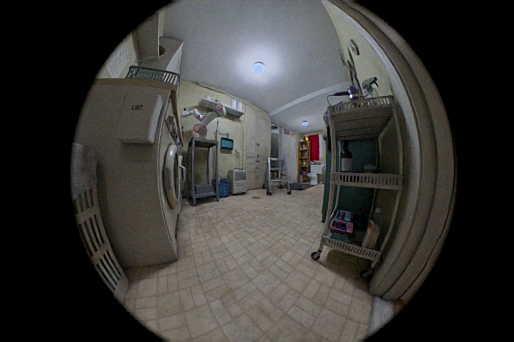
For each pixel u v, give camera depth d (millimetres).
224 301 187
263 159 2491
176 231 477
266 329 98
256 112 2229
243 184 1822
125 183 184
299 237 614
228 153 1850
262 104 2137
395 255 107
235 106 1690
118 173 160
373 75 234
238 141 1984
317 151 3520
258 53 838
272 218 919
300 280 290
